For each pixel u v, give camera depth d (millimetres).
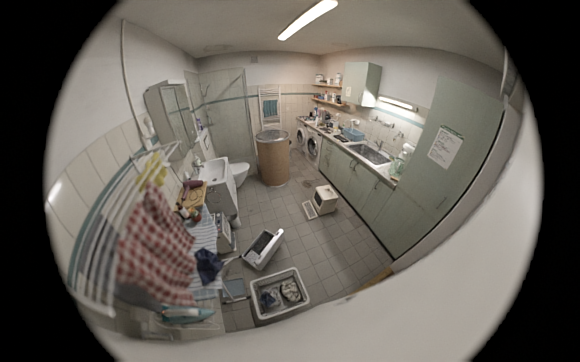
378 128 1833
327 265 1446
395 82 1313
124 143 434
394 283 213
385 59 1280
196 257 643
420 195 982
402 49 995
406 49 949
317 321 284
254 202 2217
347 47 1651
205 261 655
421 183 957
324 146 2422
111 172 337
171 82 692
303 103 3092
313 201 2107
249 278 1314
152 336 204
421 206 982
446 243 150
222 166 1710
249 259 1434
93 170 221
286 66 2430
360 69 1454
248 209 2099
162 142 833
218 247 1381
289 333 253
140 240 228
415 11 295
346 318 181
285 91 2770
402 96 1306
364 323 113
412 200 1071
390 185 1311
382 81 1484
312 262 1481
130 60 326
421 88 1032
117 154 382
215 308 923
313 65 2577
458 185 631
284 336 232
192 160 1495
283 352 118
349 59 1839
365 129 2083
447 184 723
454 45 363
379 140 1879
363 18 670
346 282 1275
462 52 360
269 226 1871
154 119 707
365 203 1747
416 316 56
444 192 755
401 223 1224
